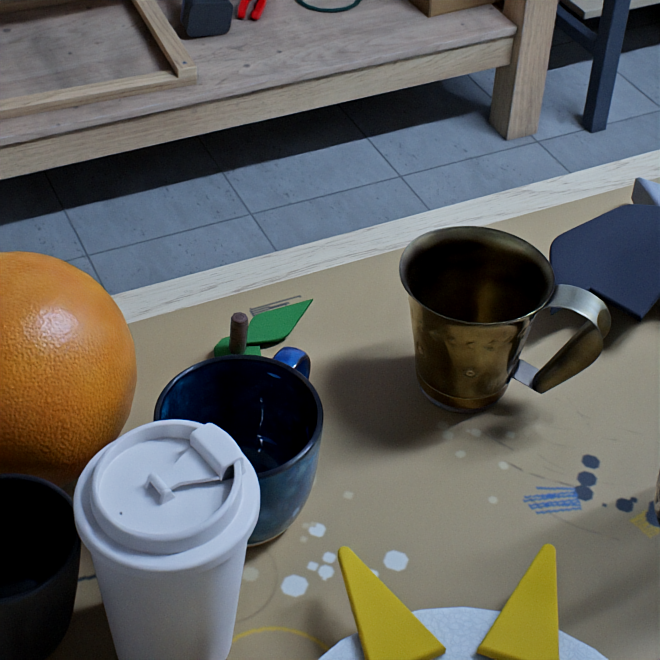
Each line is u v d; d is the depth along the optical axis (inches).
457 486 32.89
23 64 88.98
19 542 29.37
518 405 35.22
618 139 101.03
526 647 27.49
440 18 95.81
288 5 96.76
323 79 90.61
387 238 40.92
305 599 30.05
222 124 89.02
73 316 30.08
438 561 31.02
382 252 40.35
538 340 37.32
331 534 31.57
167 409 31.22
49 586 26.39
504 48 96.24
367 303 38.40
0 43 91.15
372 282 39.17
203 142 99.12
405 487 32.82
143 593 25.66
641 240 38.90
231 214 92.01
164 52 88.95
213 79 88.10
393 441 34.05
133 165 96.45
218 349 36.44
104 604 27.37
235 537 25.49
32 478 28.52
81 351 29.82
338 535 31.55
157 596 25.66
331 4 97.07
